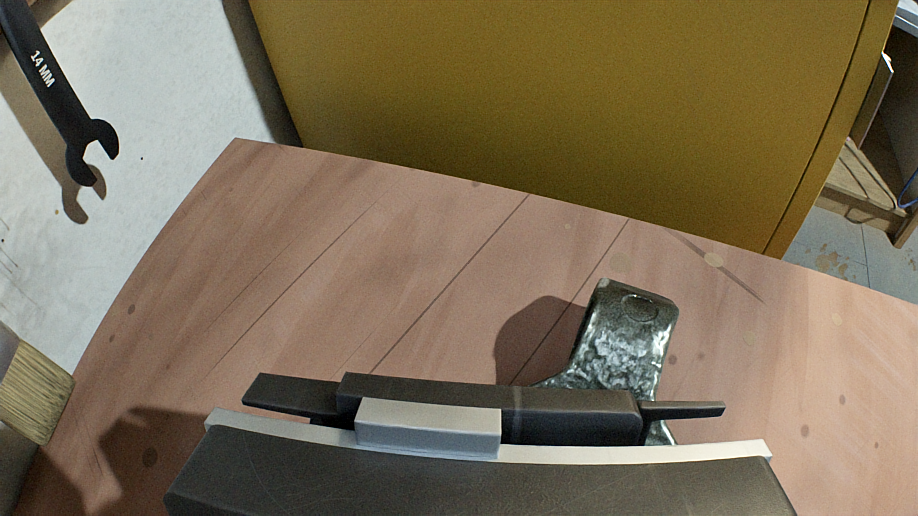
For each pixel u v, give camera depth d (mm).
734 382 220
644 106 292
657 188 342
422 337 251
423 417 76
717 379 222
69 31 196
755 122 264
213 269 289
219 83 342
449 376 238
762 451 75
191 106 322
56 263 236
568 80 299
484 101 339
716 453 75
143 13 247
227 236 303
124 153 274
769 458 74
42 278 226
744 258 260
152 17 255
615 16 250
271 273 282
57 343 244
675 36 244
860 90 209
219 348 256
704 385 221
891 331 219
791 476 187
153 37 264
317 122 421
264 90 395
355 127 410
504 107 337
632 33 254
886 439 184
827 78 215
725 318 241
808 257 1287
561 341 243
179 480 60
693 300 249
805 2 188
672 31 242
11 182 188
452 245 282
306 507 61
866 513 165
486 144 373
